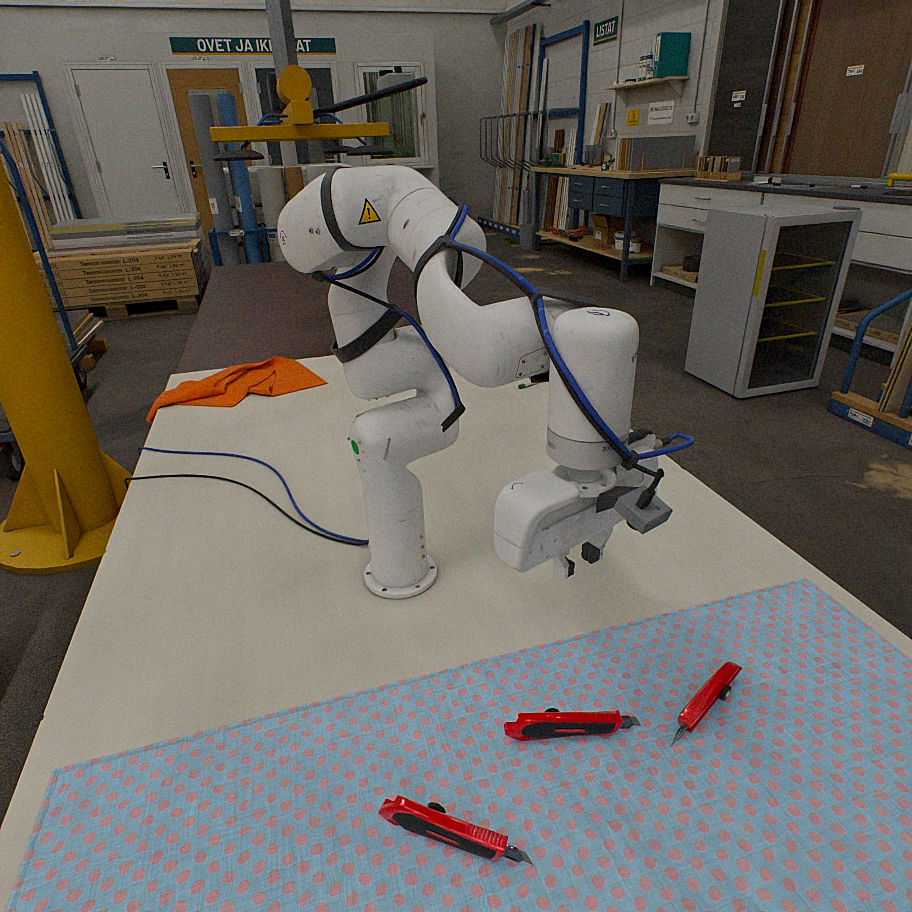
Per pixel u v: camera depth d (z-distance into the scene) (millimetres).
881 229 3234
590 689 821
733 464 2438
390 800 671
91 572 1945
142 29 7469
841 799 676
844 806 668
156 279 4809
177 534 1187
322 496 1297
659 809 672
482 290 5394
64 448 1975
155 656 902
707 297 3098
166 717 804
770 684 819
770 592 981
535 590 1006
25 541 2070
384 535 959
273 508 1261
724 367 3059
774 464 2427
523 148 7613
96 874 631
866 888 595
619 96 6121
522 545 539
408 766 728
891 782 691
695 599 974
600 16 6361
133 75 7024
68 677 871
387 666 870
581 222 7452
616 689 820
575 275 5843
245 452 1497
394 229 658
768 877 608
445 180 9259
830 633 898
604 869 619
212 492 1328
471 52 8607
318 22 7947
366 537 1157
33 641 1677
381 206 654
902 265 3157
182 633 943
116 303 4797
